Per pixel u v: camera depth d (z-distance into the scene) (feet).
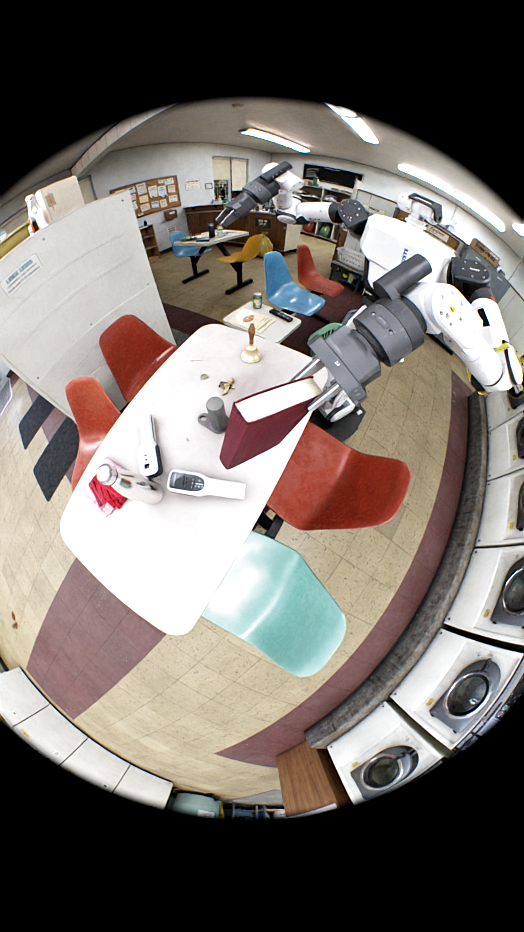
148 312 3.171
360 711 1.810
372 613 3.436
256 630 2.194
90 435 3.070
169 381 2.364
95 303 2.130
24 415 5.095
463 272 0.530
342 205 0.863
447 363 6.201
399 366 5.757
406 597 3.488
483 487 3.566
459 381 5.891
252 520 1.872
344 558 3.915
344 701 2.446
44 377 2.114
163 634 3.288
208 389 2.319
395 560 3.835
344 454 3.042
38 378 2.012
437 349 6.468
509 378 0.497
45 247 0.712
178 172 3.641
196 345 2.568
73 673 2.300
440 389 5.579
